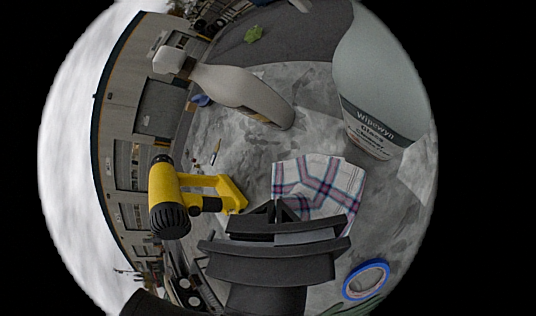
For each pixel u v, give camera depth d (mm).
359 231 107
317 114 193
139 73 3896
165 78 4880
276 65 275
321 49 795
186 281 2635
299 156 218
